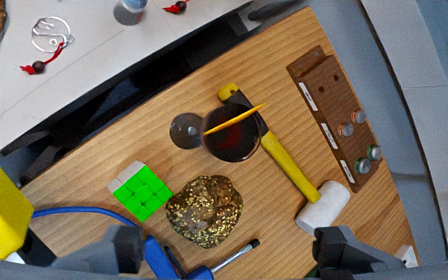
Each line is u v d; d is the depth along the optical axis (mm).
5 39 400
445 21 437
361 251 116
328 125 553
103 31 464
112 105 1239
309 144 570
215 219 444
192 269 478
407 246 714
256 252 529
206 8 537
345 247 123
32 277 86
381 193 675
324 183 570
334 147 579
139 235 136
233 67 497
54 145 1145
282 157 509
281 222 550
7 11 397
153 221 449
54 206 388
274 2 677
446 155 552
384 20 487
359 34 602
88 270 105
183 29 521
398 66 526
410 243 753
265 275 541
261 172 527
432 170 606
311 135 572
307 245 581
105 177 418
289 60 545
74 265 105
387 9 468
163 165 453
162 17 504
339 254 125
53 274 89
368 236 663
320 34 576
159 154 450
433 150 574
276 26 531
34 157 470
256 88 517
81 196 404
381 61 603
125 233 132
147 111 440
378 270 101
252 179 519
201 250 484
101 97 1218
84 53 453
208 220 446
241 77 504
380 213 678
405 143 688
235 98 471
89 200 409
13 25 403
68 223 397
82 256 112
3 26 381
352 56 655
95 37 459
